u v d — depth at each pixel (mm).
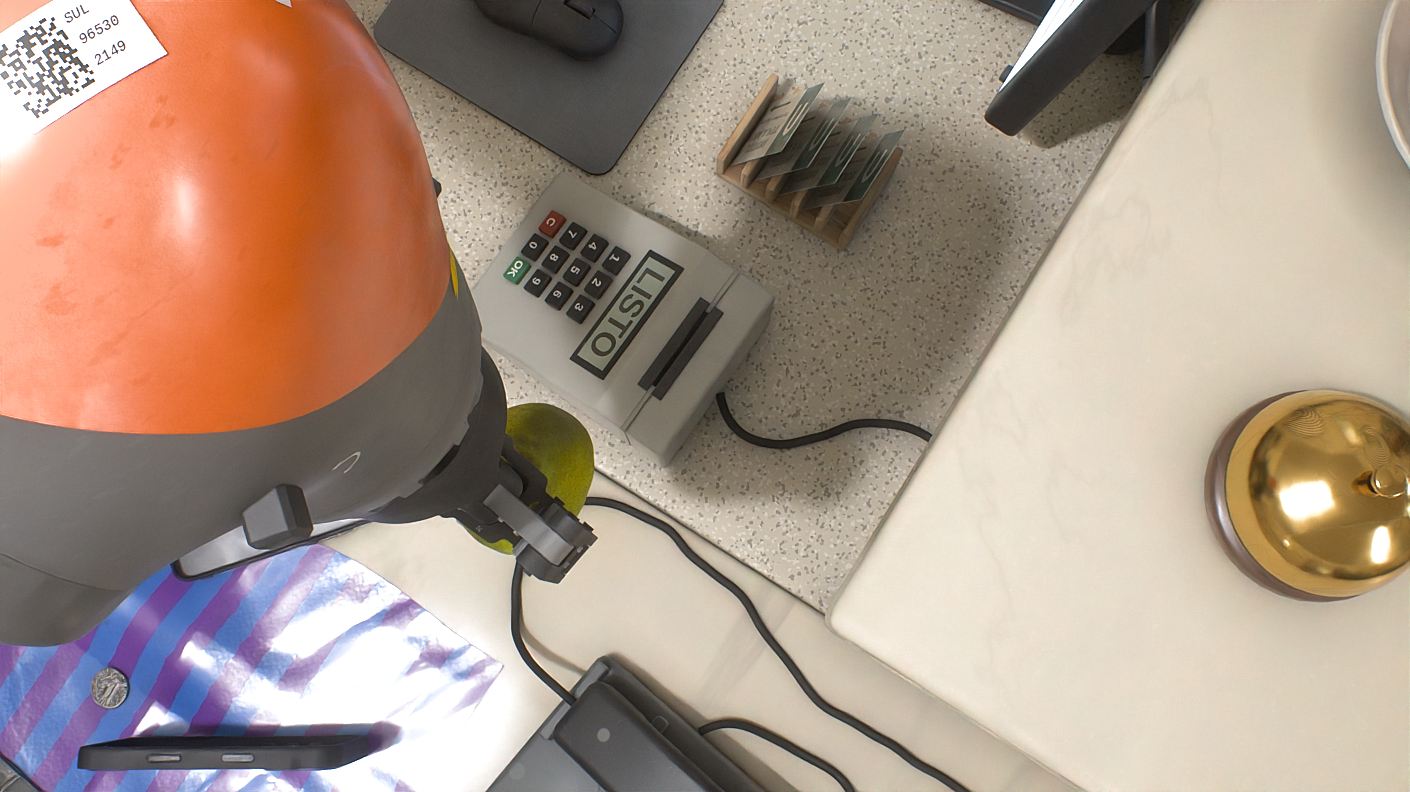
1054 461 518
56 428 223
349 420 275
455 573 830
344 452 288
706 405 817
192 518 256
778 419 845
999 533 513
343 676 819
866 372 849
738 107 880
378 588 827
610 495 837
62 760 811
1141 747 500
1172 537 513
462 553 832
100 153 202
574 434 552
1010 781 807
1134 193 536
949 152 874
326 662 820
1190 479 516
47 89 198
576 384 782
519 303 818
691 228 866
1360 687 503
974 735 812
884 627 507
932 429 843
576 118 875
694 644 822
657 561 830
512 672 819
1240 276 530
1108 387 522
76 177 202
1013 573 511
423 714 814
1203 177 537
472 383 359
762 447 842
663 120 878
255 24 212
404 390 302
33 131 198
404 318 279
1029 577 510
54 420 222
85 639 821
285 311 234
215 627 817
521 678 819
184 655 810
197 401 232
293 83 219
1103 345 525
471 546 832
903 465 839
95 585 259
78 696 817
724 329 779
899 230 865
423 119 879
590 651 821
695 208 868
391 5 888
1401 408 520
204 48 206
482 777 809
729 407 846
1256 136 539
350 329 254
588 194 833
